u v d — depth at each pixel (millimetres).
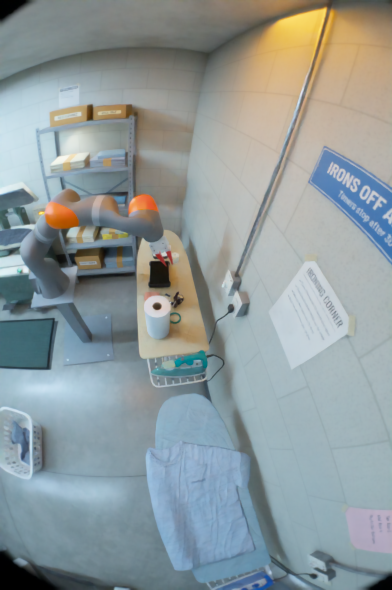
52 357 1578
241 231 869
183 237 2275
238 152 810
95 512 781
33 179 1411
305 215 490
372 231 306
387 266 287
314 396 476
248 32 464
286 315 603
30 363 1451
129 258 2264
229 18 364
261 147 634
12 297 1696
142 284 1285
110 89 1065
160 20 393
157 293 1232
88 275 2304
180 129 1551
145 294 1210
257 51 475
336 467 345
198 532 453
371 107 220
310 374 499
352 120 277
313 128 390
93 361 1673
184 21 420
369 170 284
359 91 224
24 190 1193
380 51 110
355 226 347
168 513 487
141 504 957
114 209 730
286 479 543
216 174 1108
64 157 1300
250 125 675
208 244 1355
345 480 301
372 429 282
